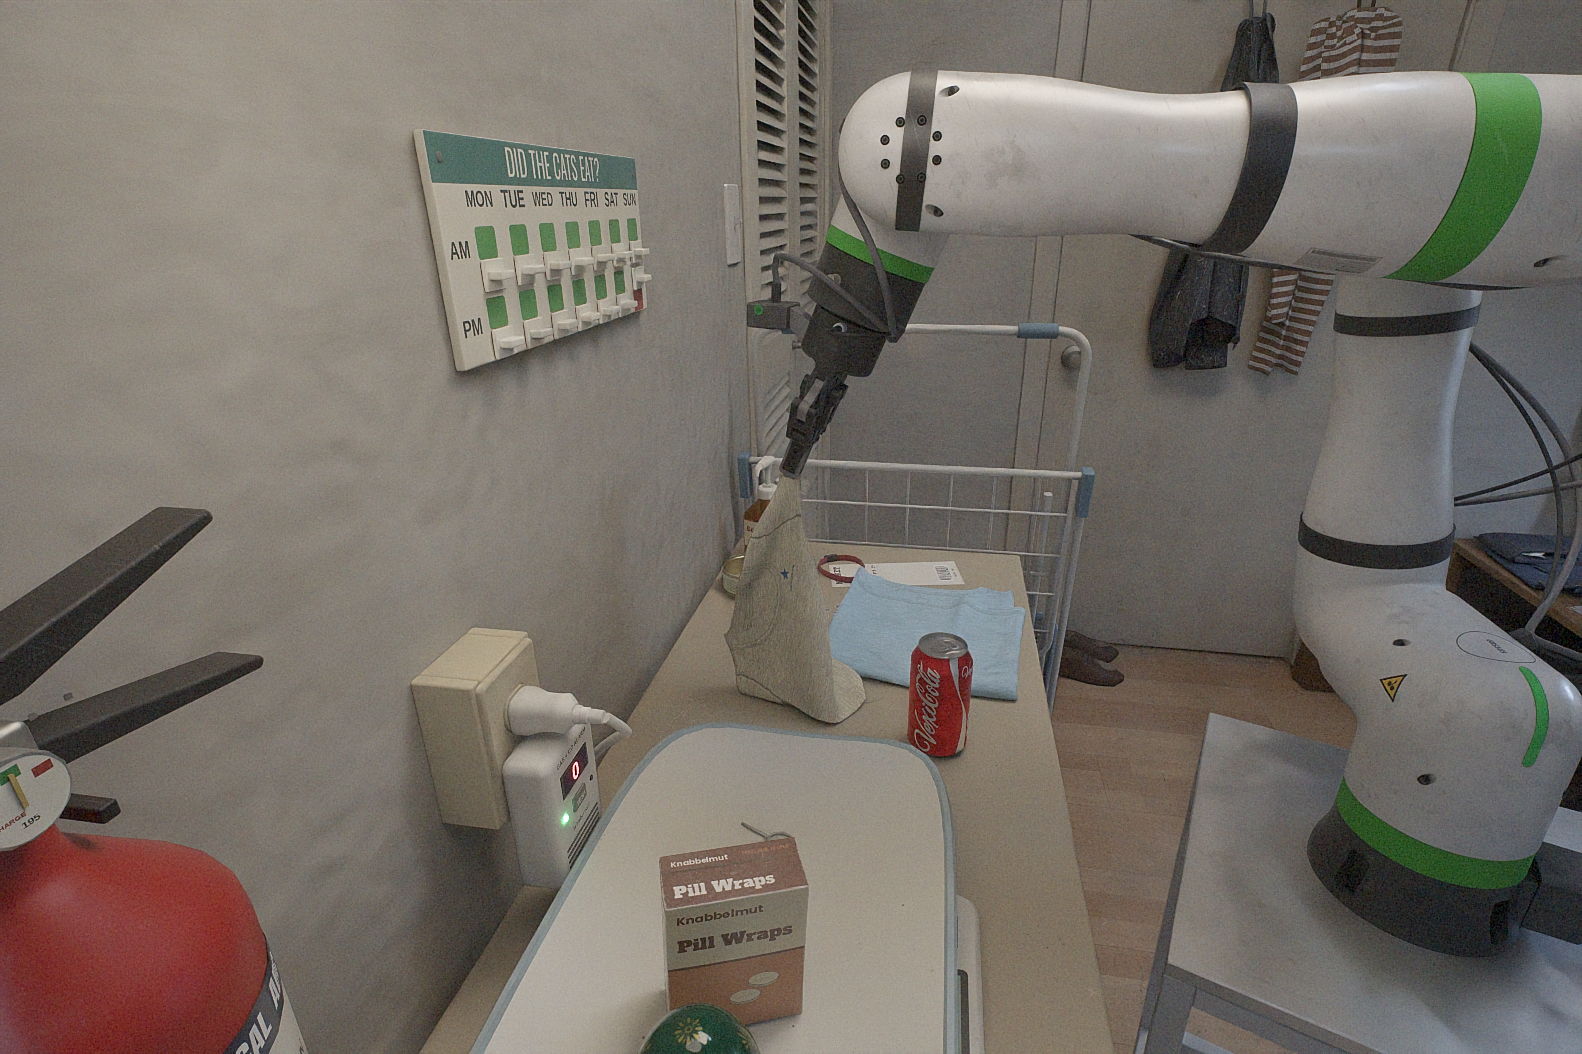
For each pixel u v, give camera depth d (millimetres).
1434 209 485
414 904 545
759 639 899
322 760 452
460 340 540
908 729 824
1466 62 1808
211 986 253
